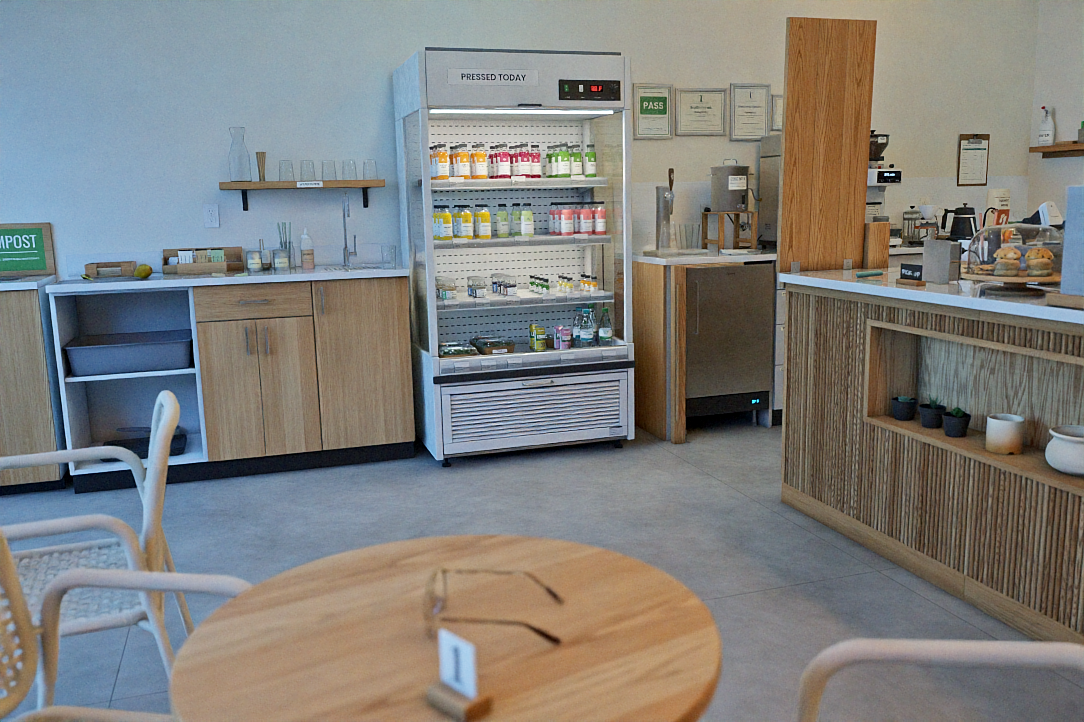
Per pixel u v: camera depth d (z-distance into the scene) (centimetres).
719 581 296.8
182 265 415.6
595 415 445.2
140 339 433.7
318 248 461.8
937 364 309.7
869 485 317.1
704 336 466.4
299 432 422.4
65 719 143.7
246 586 139.4
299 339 415.7
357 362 425.4
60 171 422.7
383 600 112.8
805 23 341.3
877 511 314.4
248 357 410.1
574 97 418.0
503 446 433.1
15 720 141.8
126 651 259.1
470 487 400.0
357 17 451.4
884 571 301.6
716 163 522.9
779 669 241.0
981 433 290.2
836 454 333.8
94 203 429.2
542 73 412.2
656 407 473.6
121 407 446.1
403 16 457.9
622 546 328.4
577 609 109.1
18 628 143.3
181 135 435.8
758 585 293.0
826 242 362.5
